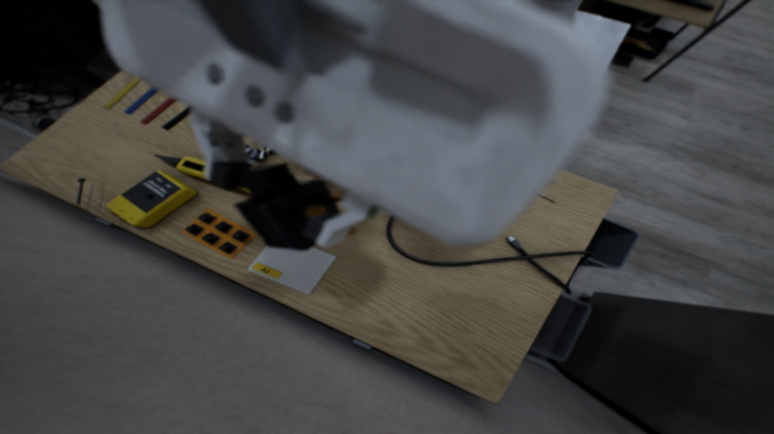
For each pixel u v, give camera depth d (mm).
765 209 1161
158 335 204
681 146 1246
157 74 102
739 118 1287
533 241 367
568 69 51
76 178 393
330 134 84
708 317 603
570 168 1215
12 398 119
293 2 61
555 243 366
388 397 258
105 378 148
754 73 1360
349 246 365
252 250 364
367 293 348
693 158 1229
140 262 324
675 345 626
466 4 51
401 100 74
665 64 1233
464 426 265
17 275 203
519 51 52
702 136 1260
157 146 407
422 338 333
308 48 78
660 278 1081
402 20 58
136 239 401
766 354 482
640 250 1112
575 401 577
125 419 131
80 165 399
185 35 90
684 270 1090
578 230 371
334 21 70
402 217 88
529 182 65
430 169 77
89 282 235
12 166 398
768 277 1082
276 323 317
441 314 341
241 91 91
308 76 79
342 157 86
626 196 1178
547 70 52
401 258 361
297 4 62
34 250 248
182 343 206
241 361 216
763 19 1459
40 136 412
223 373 193
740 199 1174
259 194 131
